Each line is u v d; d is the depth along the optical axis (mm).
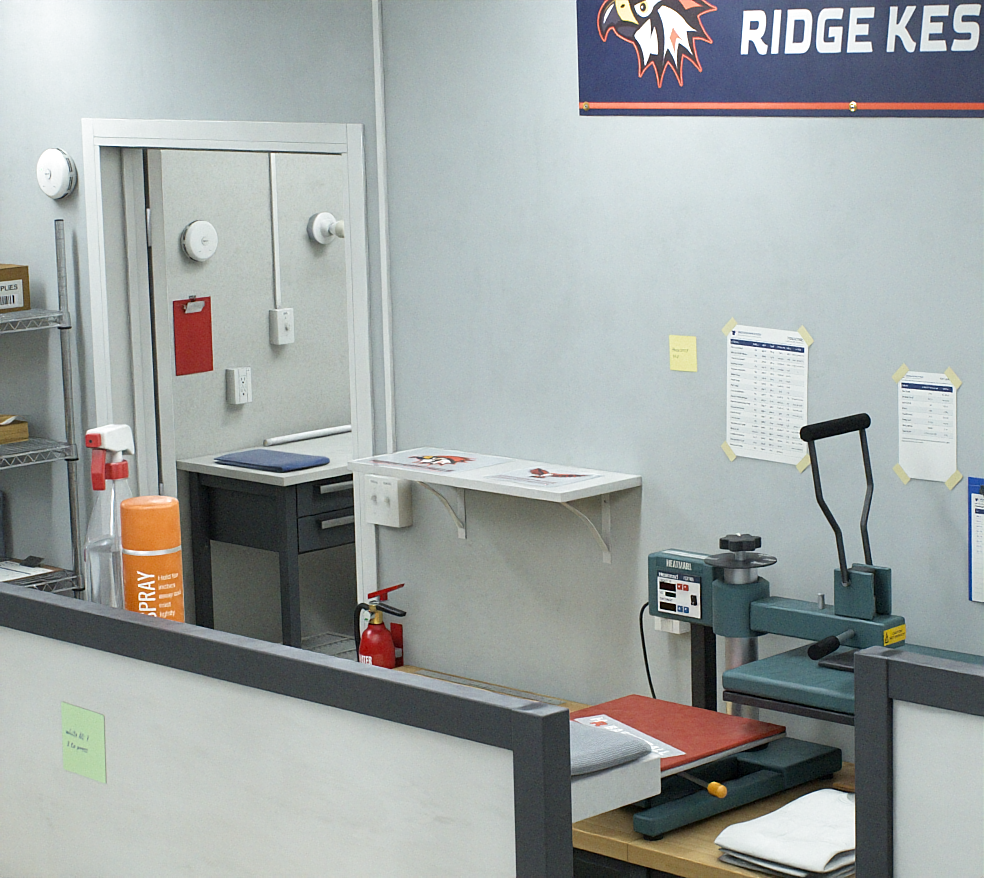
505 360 6188
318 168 9307
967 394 5300
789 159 5532
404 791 2557
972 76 5189
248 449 9149
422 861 2552
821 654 5054
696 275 5749
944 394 5336
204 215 8968
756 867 4934
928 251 5319
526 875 2441
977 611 5352
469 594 6377
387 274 6413
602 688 6110
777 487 5671
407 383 6430
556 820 2425
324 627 9531
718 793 5073
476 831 2493
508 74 6060
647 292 5854
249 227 9111
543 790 2411
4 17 7369
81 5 7121
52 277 7374
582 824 5231
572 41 5910
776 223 5578
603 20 5835
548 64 5969
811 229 5516
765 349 5642
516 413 6186
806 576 5648
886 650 2605
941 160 5269
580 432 6051
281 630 9387
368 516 6522
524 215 6083
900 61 5302
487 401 6247
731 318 5695
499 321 6184
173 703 2793
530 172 6052
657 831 5100
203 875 2796
